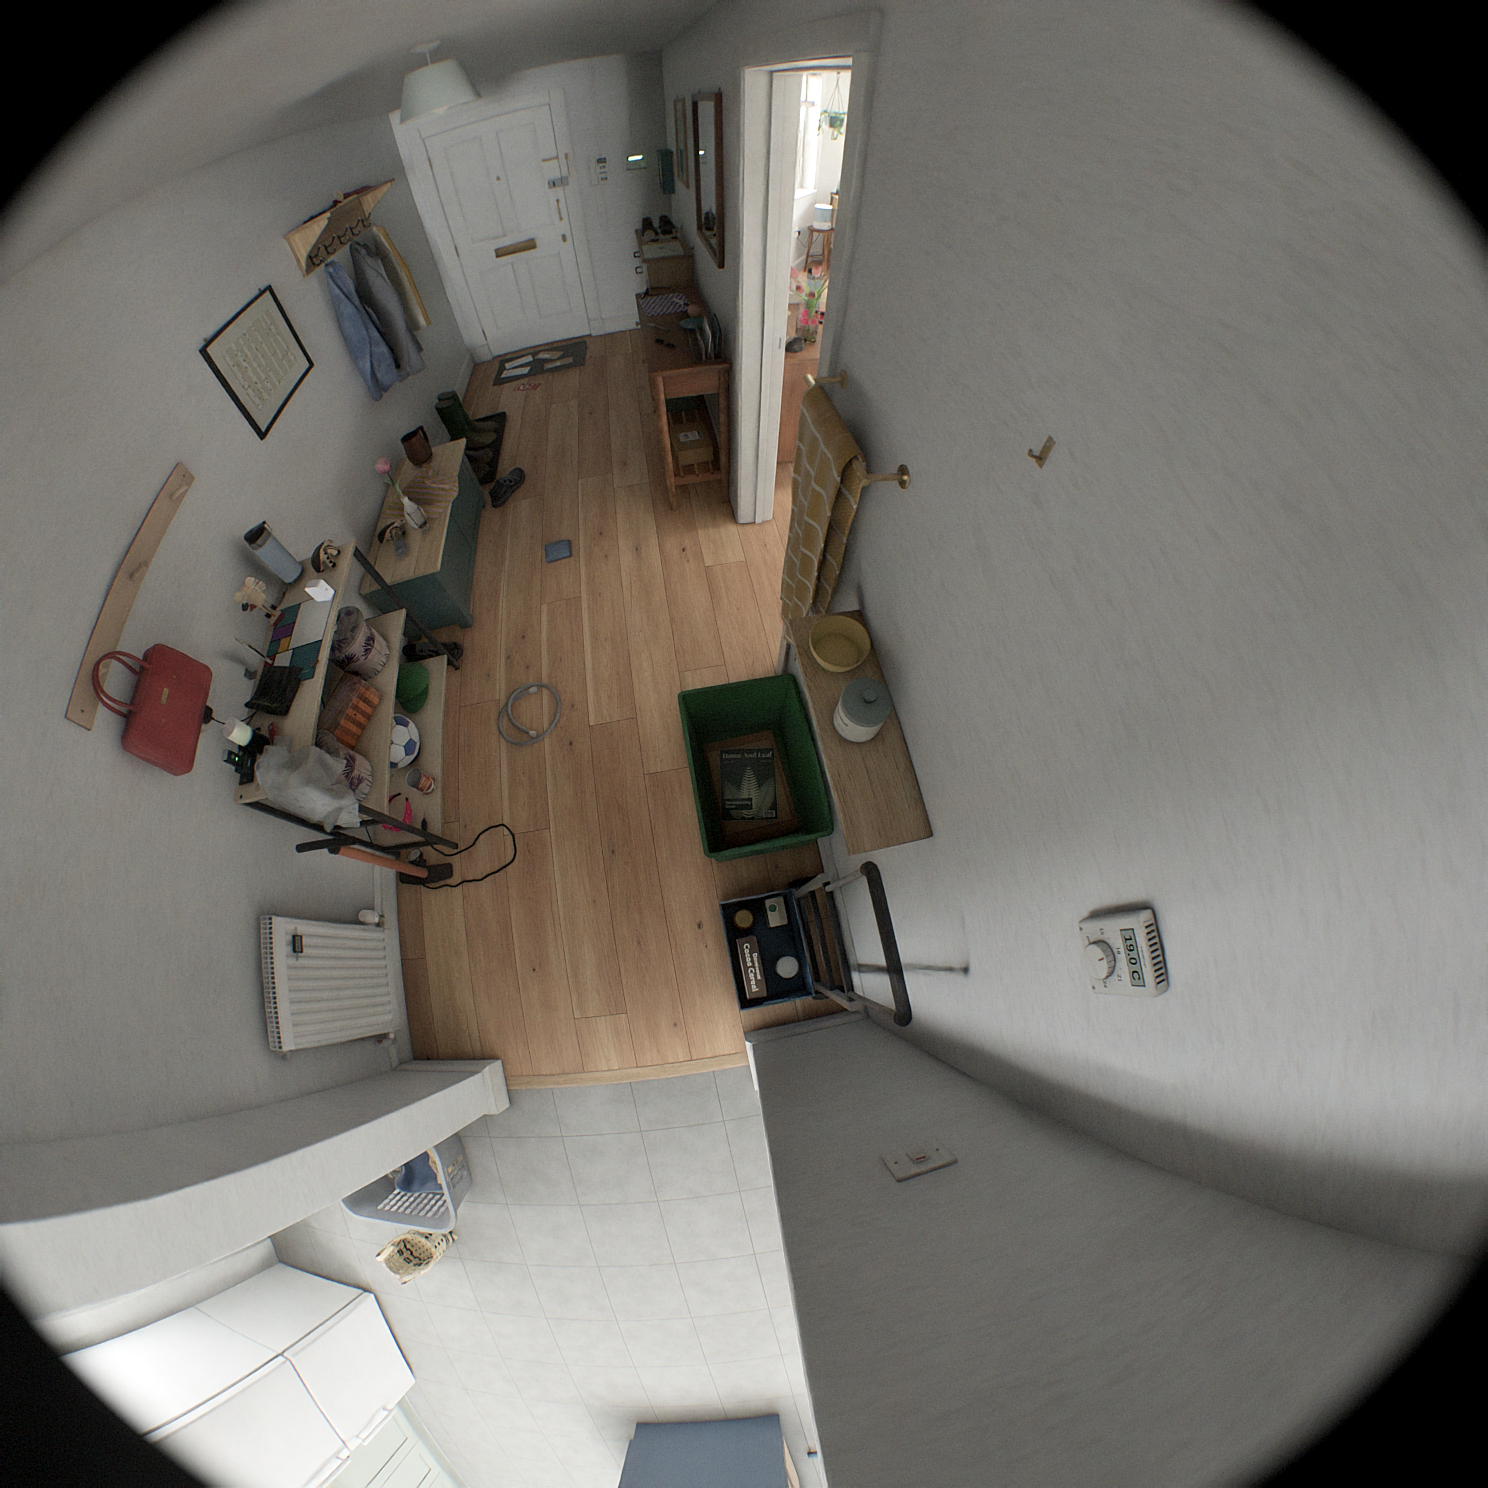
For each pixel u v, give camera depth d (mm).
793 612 1261
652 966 1739
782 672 2040
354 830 1639
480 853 1875
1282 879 232
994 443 483
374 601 1888
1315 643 192
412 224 1857
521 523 2486
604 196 2209
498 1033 1632
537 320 3045
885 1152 594
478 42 457
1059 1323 178
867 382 739
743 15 415
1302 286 98
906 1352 205
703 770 1994
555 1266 1280
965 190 323
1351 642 164
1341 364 104
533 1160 1455
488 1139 1475
